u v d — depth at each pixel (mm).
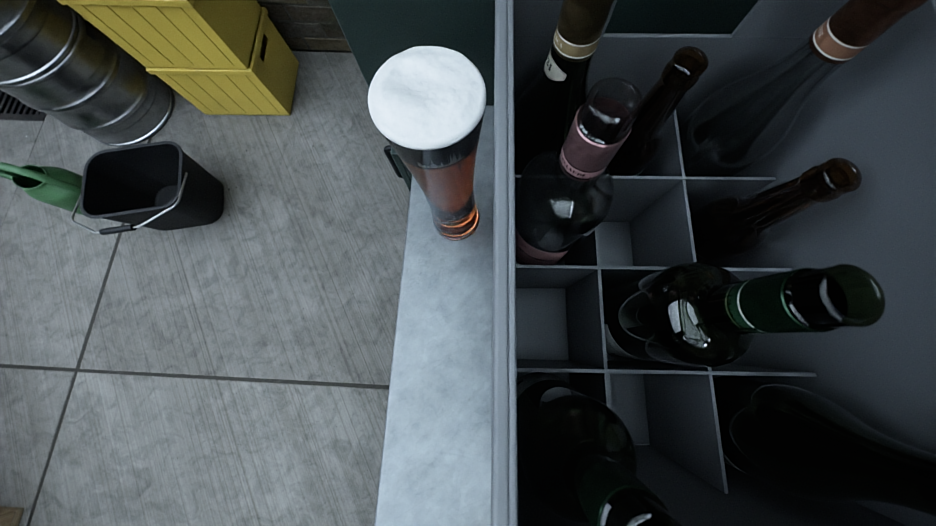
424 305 445
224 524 1136
